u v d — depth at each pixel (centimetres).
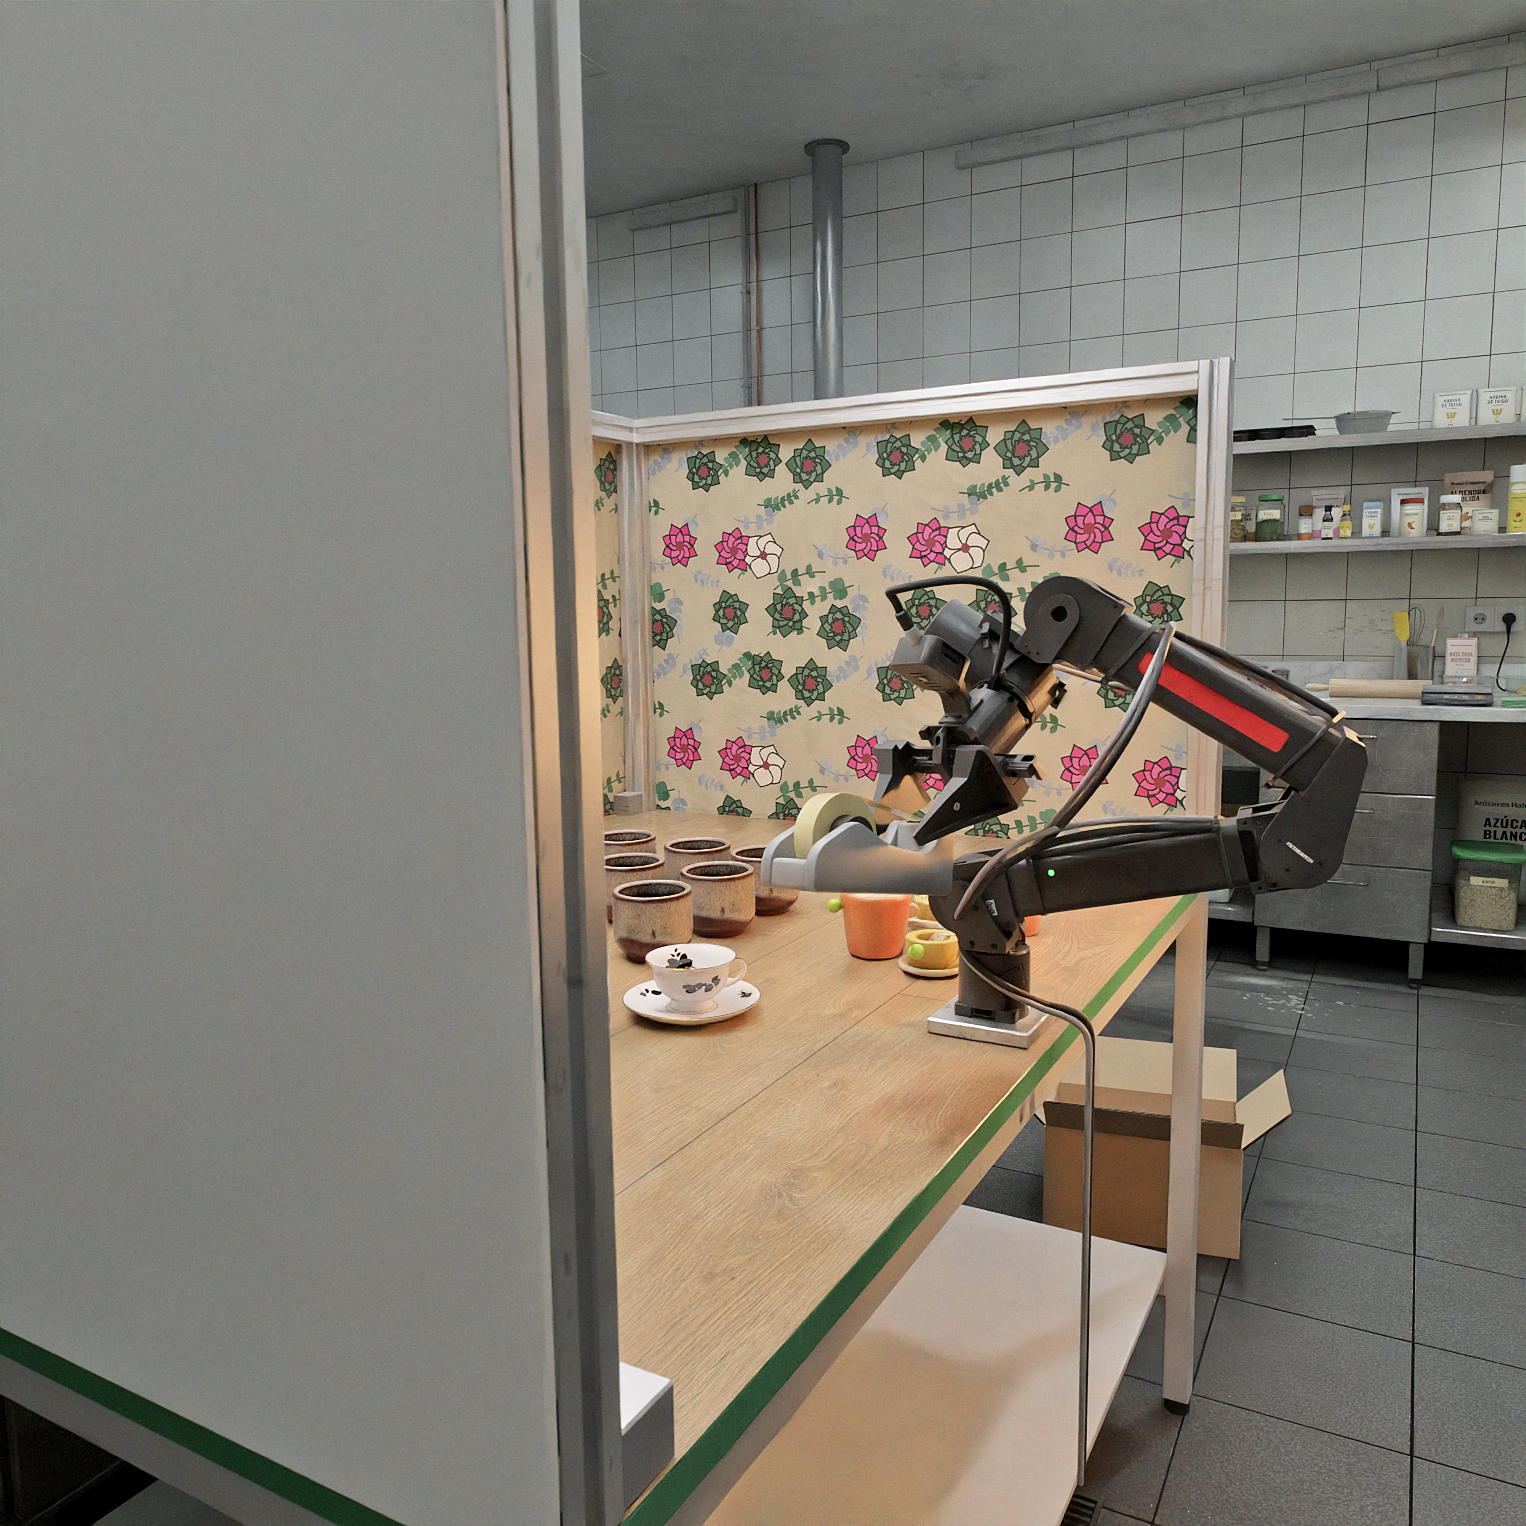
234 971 50.1
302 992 48.1
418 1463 48.0
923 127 462.1
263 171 44.0
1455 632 418.0
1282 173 426.9
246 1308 52.3
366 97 41.2
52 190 50.0
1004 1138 94.5
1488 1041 332.1
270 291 44.5
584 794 44.3
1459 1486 166.3
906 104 440.6
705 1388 57.2
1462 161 401.5
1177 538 171.6
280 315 44.4
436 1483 47.6
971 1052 99.4
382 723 44.3
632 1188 77.0
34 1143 59.1
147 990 53.2
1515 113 393.3
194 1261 53.8
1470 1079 306.2
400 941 45.1
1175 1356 180.6
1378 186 413.6
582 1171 46.1
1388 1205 243.4
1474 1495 164.6
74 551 52.1
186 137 45.8
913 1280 176.8
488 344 39.9
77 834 54.4
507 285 39.5
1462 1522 159.8
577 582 43.4
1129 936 133.1
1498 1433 176.7
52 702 54.2
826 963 124.6
